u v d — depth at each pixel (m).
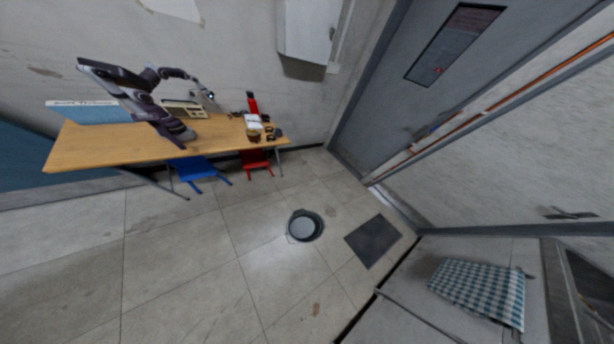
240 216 1.127
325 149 2.148
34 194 0.796
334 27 0.745
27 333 0.580
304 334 0.775
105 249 0.805
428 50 3.680
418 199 1.362
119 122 0.683
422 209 1.378
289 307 0.835
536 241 0.737
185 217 1.022
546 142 0.662
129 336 0.634
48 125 0.672
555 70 0.509
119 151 0.584
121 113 0.659
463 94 0.805
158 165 1.156
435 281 0.736
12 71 0.510
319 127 1.702
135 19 0.526
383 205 1.632
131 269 0.777
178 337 0.665
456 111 0.793
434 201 1.241
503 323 0.476
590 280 0.654
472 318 0.550
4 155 0.600
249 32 0.693
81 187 0.884
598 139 0.565
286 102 1.162
